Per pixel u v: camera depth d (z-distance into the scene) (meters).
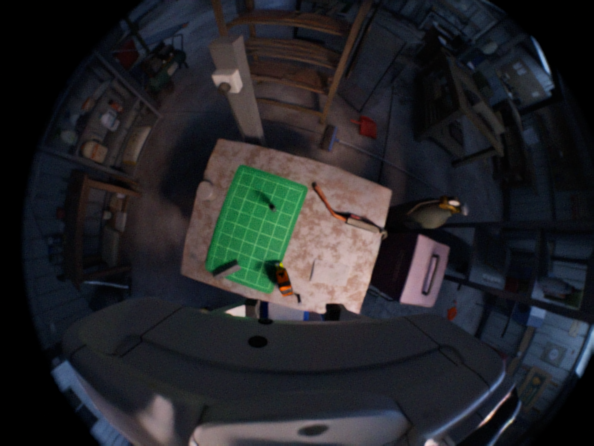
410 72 1.607
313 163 0.627
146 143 1.067
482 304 2.057
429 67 1.237
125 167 1.011
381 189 0.677
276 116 1.378
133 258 1.187
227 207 0.581
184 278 1.320
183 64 1.062
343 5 1.023
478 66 1.523
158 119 1.064
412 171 1.637
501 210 2.063
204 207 0.568
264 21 0.421
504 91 1.148
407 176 1.627
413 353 0.054
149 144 1.139
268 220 0.609
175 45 0.914
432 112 1.433
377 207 0.677
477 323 2.079
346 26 0.484
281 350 0.056
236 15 1.028
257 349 0.054
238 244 0.596
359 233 0.670
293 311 1.251
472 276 0.726
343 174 0.648
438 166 1.705
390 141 1.578
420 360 0.052
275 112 1.373
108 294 0.931
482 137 1.926
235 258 0.596
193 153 1.267
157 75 0.755
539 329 0.820
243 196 0.589
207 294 1.366
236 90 0.337
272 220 0.612
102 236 0.950
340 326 0.078
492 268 0.775
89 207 0.699
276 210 0.612
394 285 0.791
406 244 0.786
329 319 0.121
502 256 0.804
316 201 0.636
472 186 1.845
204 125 1.259
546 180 0.988
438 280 0.748
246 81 0.345
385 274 0.899
